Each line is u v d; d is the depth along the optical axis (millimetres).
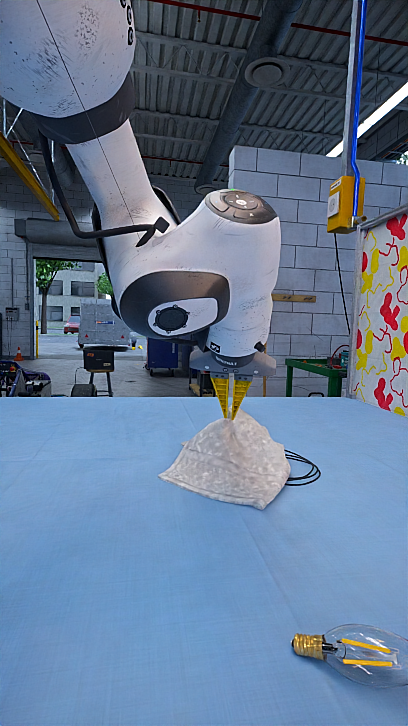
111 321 13562
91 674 273
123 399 1240
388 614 340
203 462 620
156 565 396
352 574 393
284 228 3402
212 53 5617
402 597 362
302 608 343
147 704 253
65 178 8180
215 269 361
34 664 280
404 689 271
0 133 3248
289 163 3358
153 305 351
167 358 7554
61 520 478
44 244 9765
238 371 533
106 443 785
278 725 243
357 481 633
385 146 7310
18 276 9798
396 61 5711
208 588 364
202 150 8643
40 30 196
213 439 628
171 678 272
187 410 1111
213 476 595
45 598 345
